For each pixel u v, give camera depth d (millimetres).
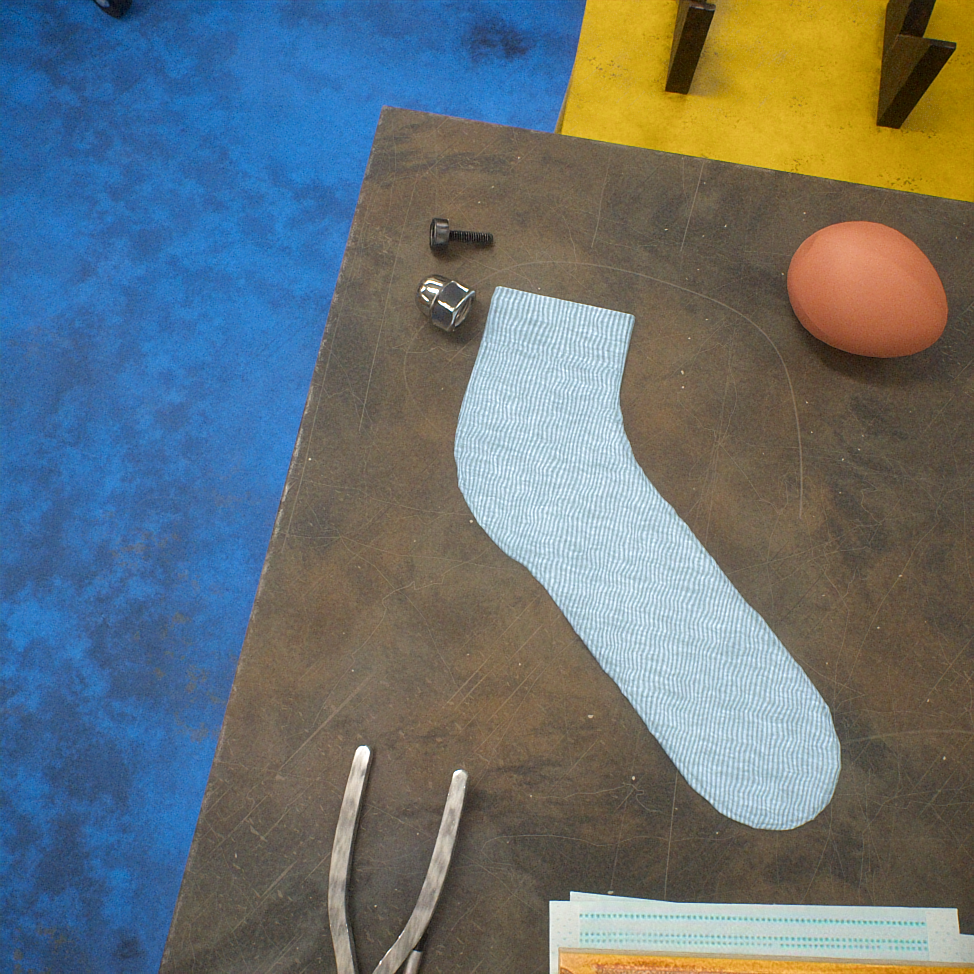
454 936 366
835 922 363
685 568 404
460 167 462
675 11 827
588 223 453
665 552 406
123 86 1416
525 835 377
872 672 395
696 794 381
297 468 419
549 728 388
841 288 388
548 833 377
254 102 1409
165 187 1368
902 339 395
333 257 1337
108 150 1385
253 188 1368
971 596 404
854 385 431
